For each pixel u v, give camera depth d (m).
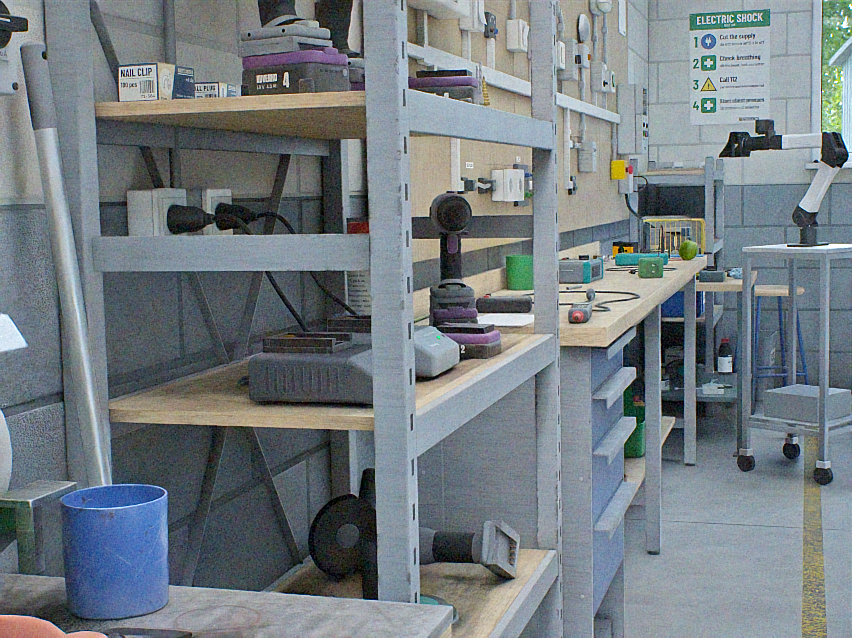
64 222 1.391
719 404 6.632
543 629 2.266
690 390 5.154
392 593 1.409
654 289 3.489
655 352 3.883
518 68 3.675
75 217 1.473
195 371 1.835
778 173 6.868
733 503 4.569
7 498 0.903
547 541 2.248
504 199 3.356
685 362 5.148
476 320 2.114
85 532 0.938
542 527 2.248
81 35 1.464
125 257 1.478
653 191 6.996
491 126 1.751
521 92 3.641
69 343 1.399
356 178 2.482
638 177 6.274
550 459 2.231
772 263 6.924
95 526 0.936
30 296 1.441
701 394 5.482
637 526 4.288
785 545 4.025
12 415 1.414
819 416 4.793
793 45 6.780
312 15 2.256
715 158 6.953
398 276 1.370
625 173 5.412
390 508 1.399
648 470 3.926
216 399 1.581
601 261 3.904
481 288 3.366
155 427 1.722
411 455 1.403
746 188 6.923
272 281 1.635
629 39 6.253
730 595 3.547
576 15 4.588
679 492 4.750
